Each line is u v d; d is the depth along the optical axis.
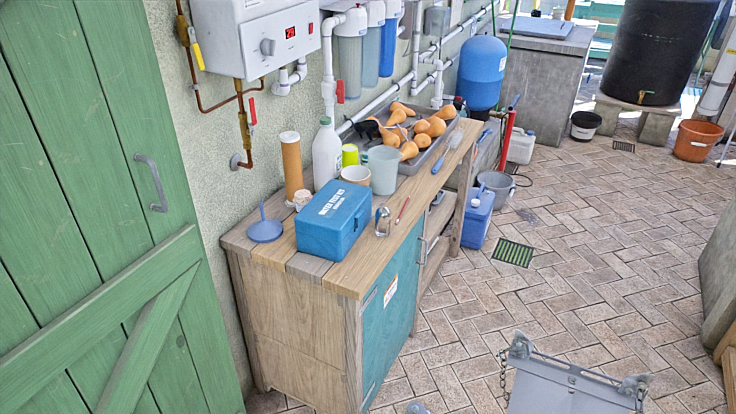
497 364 2.005
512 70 3.496
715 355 2.016
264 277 1.450
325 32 1.513
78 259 0.860
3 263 0.745
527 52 3.382
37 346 0.809
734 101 3.673
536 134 3.662
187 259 1.091
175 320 1.143
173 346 1.162
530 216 2.894
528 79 3.476
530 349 1.103
